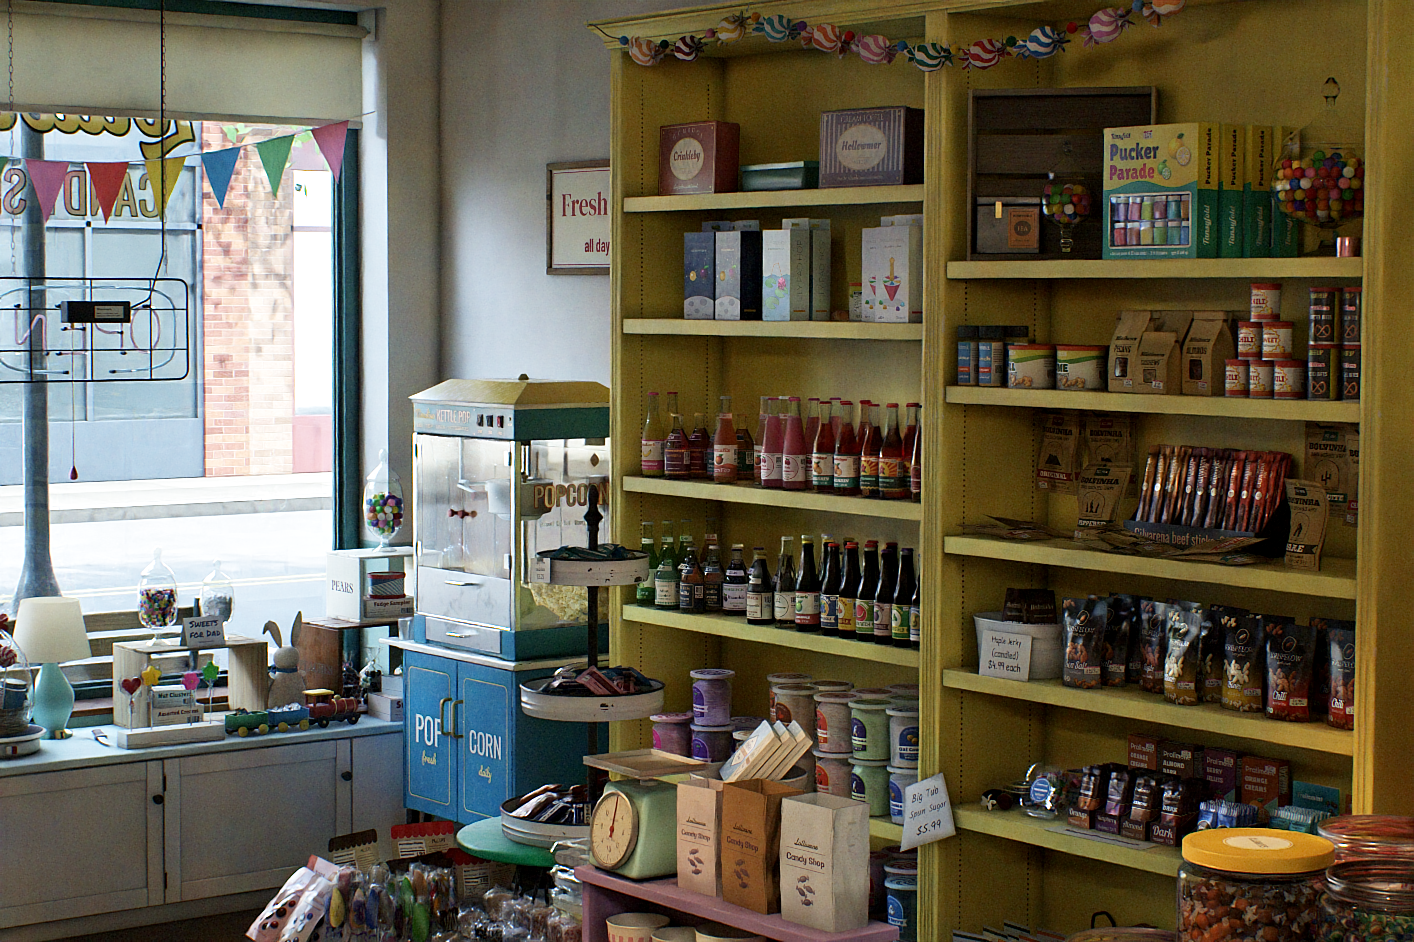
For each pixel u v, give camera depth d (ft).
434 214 28.581
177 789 25.192
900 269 20.977
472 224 28.123
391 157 28.215
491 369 27.934
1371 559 17.408
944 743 20.782
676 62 24.109
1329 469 18.841
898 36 22.314
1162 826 19.356
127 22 26.631
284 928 18.367
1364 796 17.520
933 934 20.894
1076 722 21.190
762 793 12.236
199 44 27.130
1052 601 20.510
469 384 25.309
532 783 24.534
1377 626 17.399
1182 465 19.692
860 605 21.510
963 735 20.904
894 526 22.820
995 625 20.341
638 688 18.407
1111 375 19.409
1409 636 17.612
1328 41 18.978
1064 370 19.770
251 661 26.774
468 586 25.041
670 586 23.600
